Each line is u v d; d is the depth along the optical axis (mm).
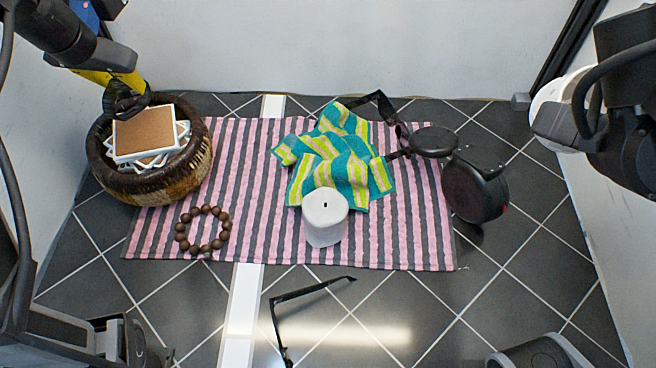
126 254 682
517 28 753
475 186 639
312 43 787
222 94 894
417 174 773
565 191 757
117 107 733
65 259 681
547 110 352
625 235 616
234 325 623
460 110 869
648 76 234
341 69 839
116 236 705
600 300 645
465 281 662
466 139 825
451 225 713
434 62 820
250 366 591
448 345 607
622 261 623
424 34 769
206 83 880
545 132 352
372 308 637
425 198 743
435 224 714
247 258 678
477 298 646
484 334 616
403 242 695
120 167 717
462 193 674
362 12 741
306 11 734
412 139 711
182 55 826
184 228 697
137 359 477
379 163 733
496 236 706
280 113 864
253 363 593
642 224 583
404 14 734
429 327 622
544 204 742
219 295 648
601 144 292
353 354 600
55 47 480
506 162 794
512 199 747
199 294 649
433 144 693
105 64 531
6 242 287
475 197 649
